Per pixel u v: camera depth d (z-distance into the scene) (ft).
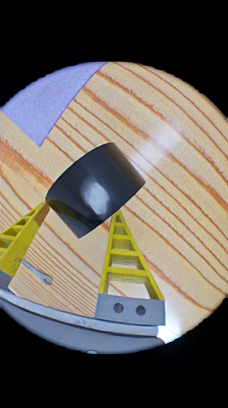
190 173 0.527
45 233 0.748
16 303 0.213
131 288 0.736
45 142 0.609
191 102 0.451
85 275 0.773
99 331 0.184
